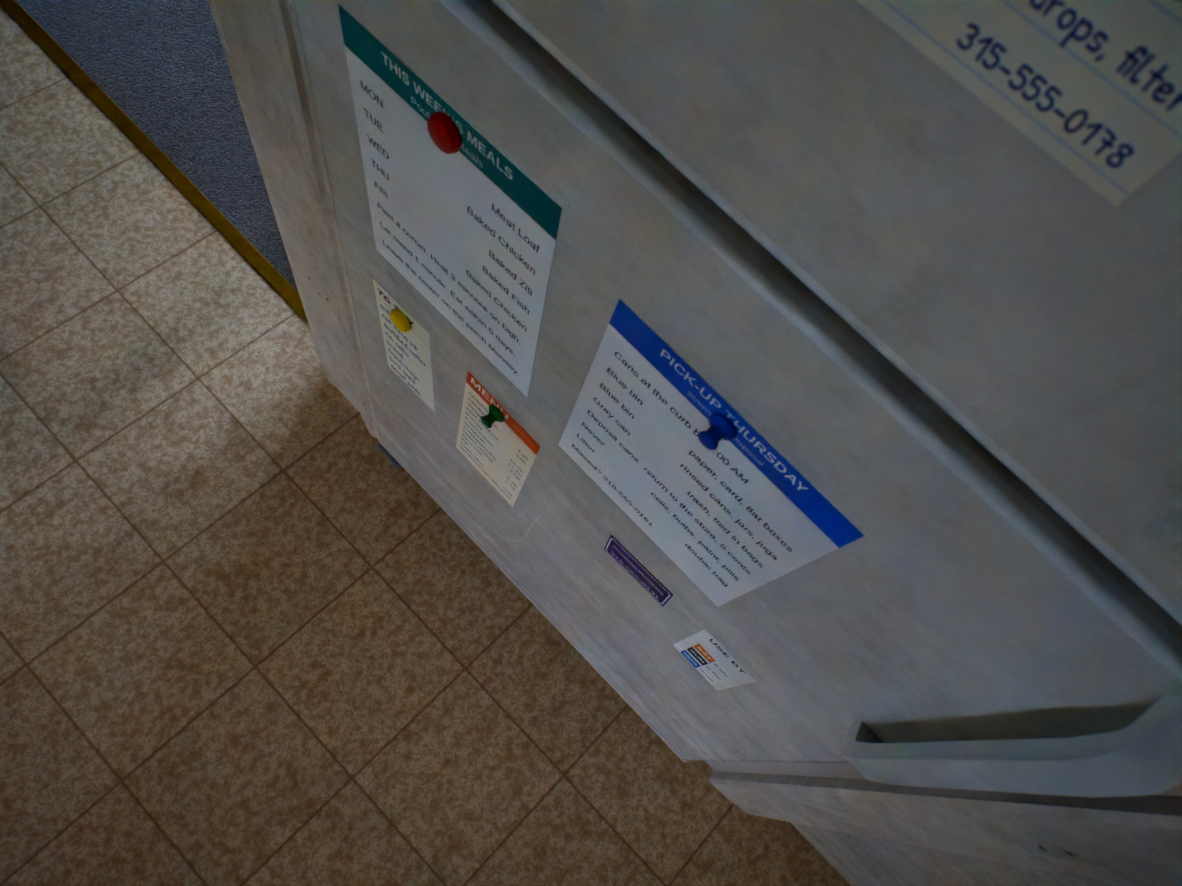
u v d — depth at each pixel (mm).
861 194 335
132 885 1222
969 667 510
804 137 338
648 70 377
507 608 1470
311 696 1360
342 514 1480
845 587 558
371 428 1504
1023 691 484
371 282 875
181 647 1353
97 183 1637
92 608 1351
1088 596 392
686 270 455
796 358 435
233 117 1751
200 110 1743
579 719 1422
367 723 1360
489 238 604
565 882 1325
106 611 1353
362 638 1408
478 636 1443
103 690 1309
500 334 708
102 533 1396
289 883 1257
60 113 1681
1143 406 305
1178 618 359
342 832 1295
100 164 1654
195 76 1773
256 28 754
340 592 1429
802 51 312
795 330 421
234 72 860
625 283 510
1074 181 270
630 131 437
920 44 277
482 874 1308
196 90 1760
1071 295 297
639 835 1370
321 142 725
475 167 551
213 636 1367
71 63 1726
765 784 1175
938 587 478
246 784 1296
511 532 1147
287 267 1643
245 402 1525
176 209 1647
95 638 1335
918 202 318
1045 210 283
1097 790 418
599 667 1307
